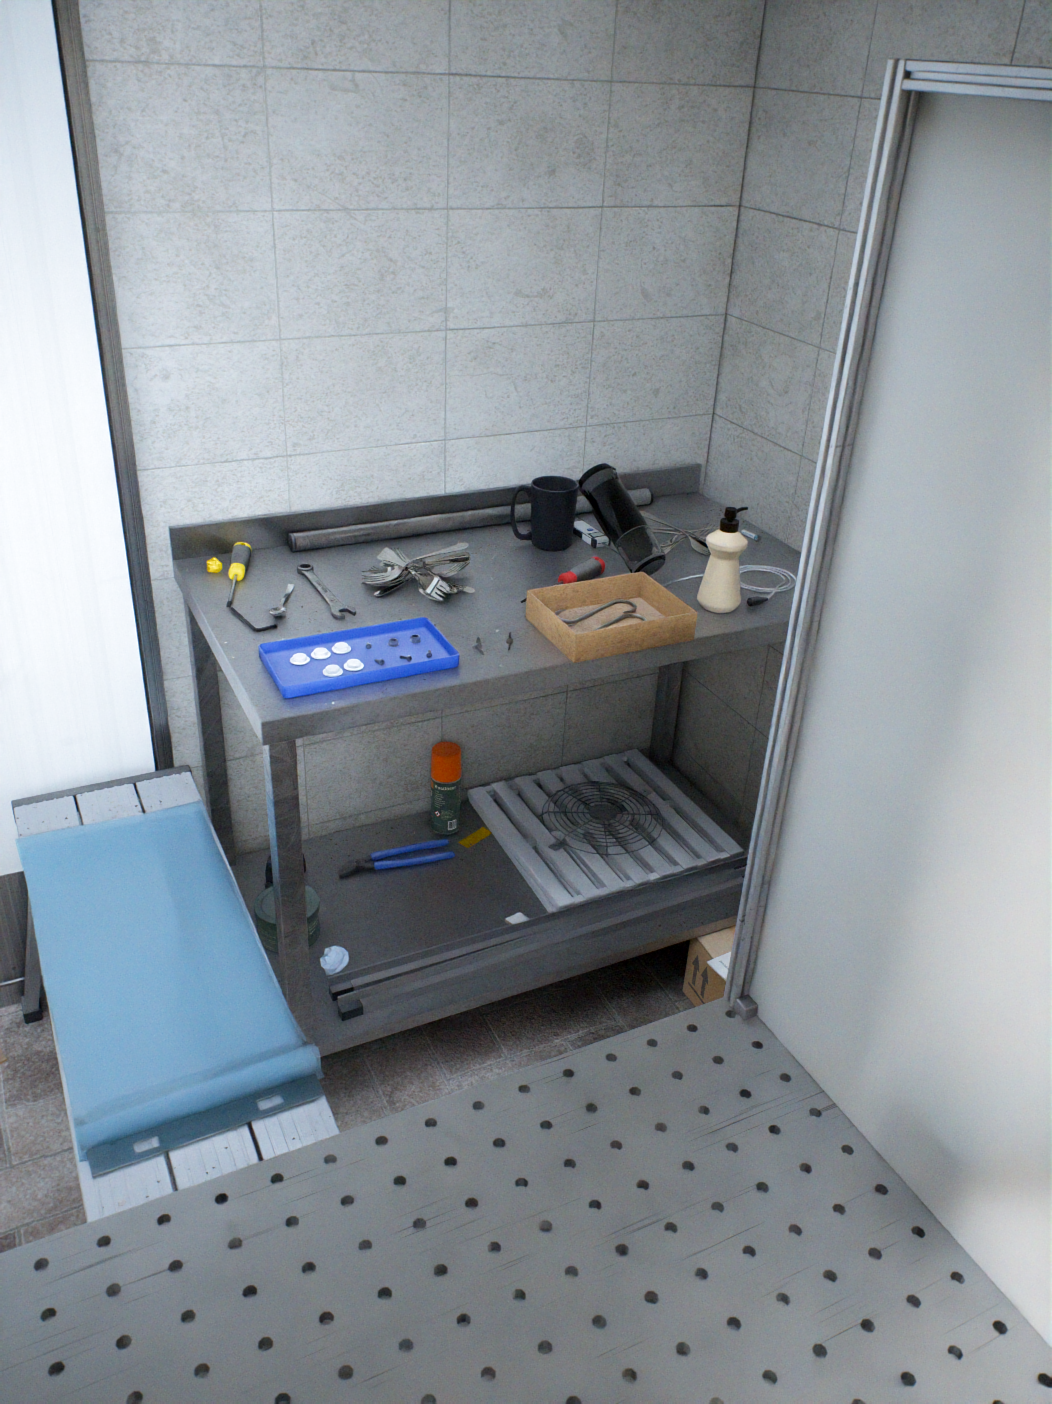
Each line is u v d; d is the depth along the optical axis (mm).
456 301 2051
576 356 2208
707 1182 1106
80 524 1876
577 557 2117
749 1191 1100
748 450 2332
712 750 2659
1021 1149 968
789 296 2137
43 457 1802
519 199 2015
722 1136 1154
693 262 2226
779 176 2102
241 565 1960
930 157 862
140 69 1675
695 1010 1303
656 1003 2319
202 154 1762
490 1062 2164
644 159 2084
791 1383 943
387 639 1789
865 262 913
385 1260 1020
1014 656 878
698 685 2663
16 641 1918
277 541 2087
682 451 2423
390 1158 1113
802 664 1098
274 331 1934
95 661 1996
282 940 1778
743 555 2164
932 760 977
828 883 1138
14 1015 2209
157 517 1993
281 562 2033
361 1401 914
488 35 1866
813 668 1097
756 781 2521
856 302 930
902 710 998
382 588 1959
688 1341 970
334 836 2431
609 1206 1078
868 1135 1155
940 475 911
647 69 2009
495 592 1967
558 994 2327
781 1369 953
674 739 2804
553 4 1889
